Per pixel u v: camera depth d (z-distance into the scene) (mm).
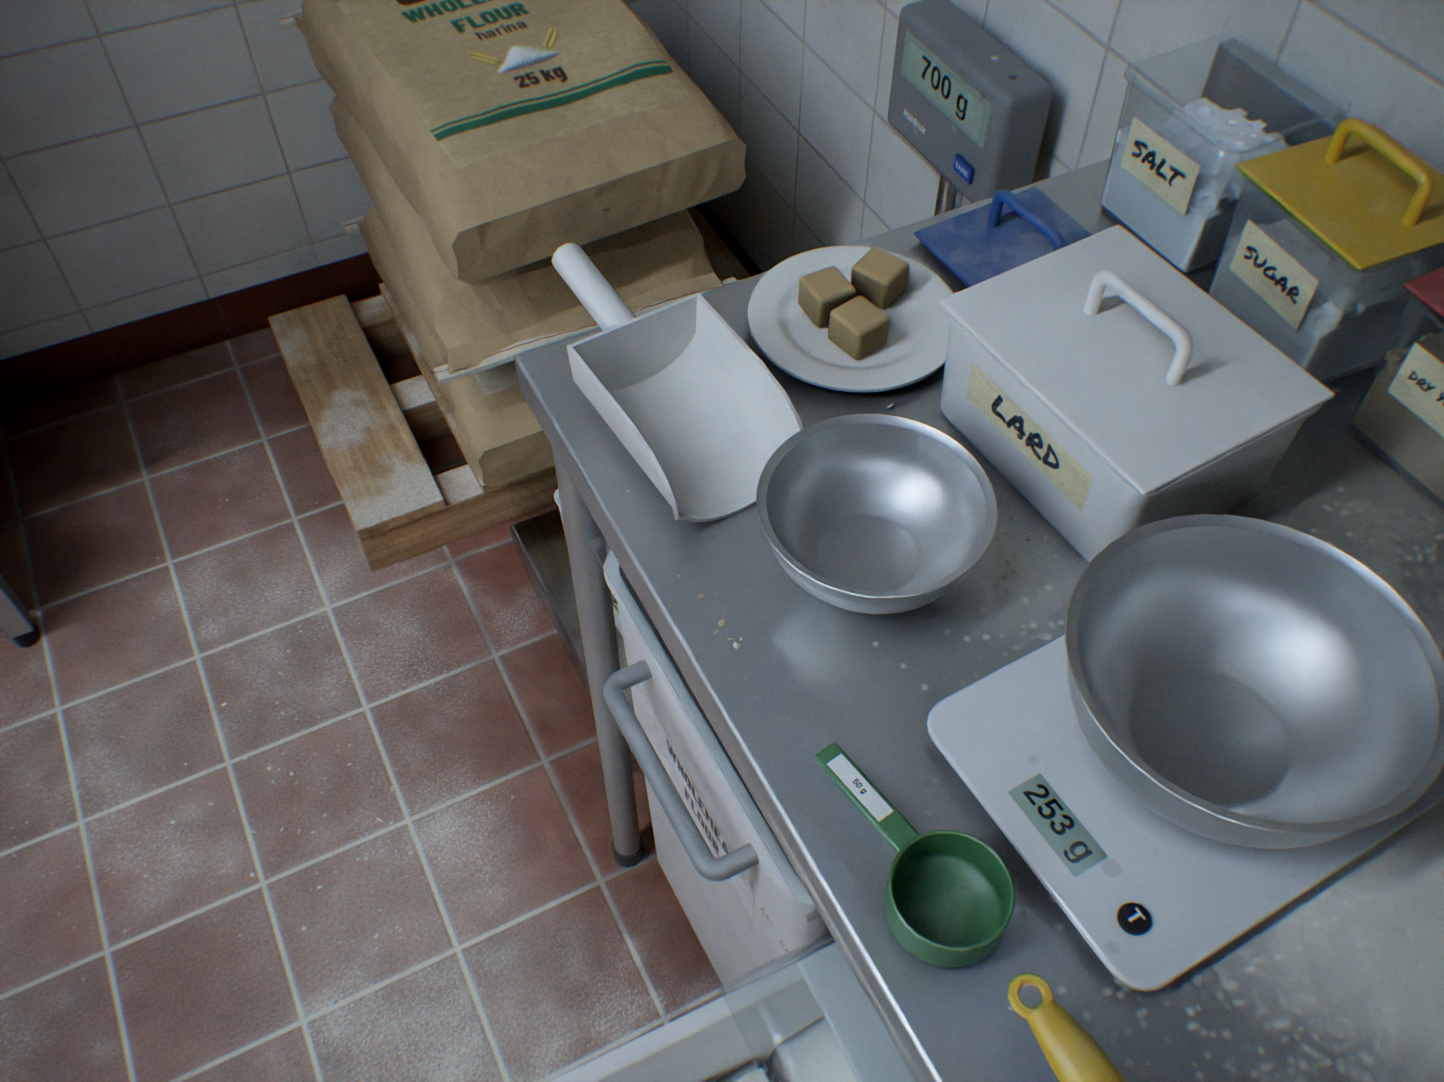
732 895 1169
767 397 881
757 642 803
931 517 851
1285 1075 638
